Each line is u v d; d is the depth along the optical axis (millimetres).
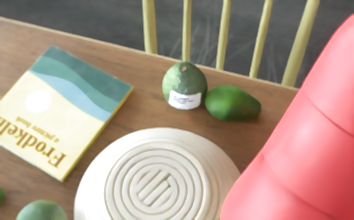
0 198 732
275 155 314
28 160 777
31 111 818
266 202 315
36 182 771
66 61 864
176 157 694
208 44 1807
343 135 281
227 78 851
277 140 317
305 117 297
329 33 1814
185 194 669
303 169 297
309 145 294
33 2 1928
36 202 689
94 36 1840
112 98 825
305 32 991
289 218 306
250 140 794
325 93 287
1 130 803
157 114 822
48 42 900
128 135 758
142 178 686
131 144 716
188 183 676
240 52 1785
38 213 672
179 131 749
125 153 704
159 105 830
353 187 290
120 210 662
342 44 283
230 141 794
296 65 1048
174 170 685
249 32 1827
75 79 845
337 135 282
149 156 697
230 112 766
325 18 1848
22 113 817
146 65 869
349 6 1872
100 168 707
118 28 1854
